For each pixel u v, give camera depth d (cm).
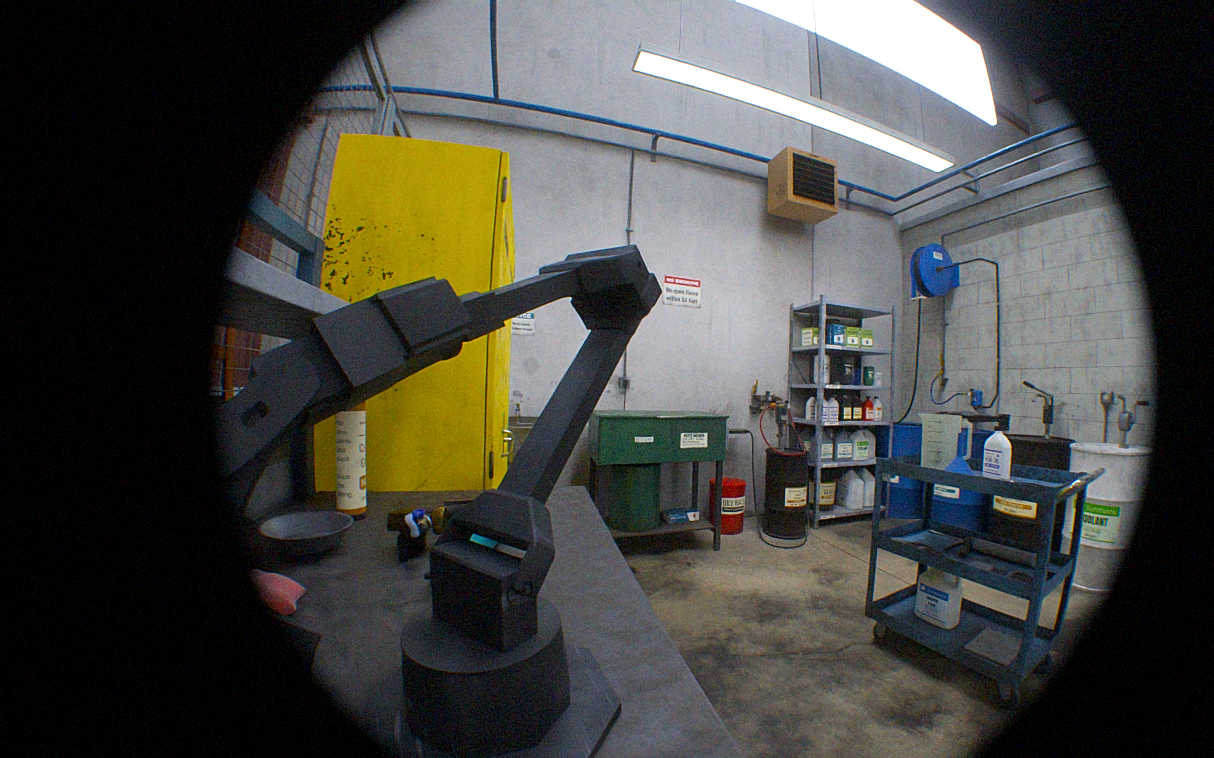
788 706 140.8
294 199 244.8
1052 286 295.1
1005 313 333.9
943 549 174.5
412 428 102.0
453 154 104.1
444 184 103.6
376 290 98.3
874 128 248.0
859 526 352.0
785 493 319.5
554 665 29.5
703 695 34.6
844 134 258.6
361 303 20.3
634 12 331.0
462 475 106.4
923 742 116.9
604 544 70.2
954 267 380.2
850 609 212.1
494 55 235.6
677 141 347.0
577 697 32.4
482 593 28.2
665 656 40.3
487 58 289.5
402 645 26.5
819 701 142.9
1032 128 564.9
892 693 144.6
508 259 146.1
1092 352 266.5
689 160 346.0
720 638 186.0
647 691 34.9
